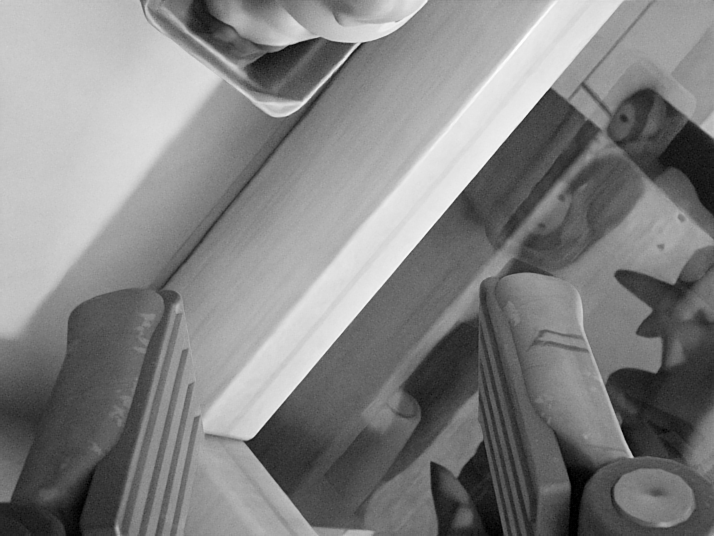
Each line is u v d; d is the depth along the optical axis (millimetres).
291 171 448
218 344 446
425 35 435
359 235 434
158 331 137
